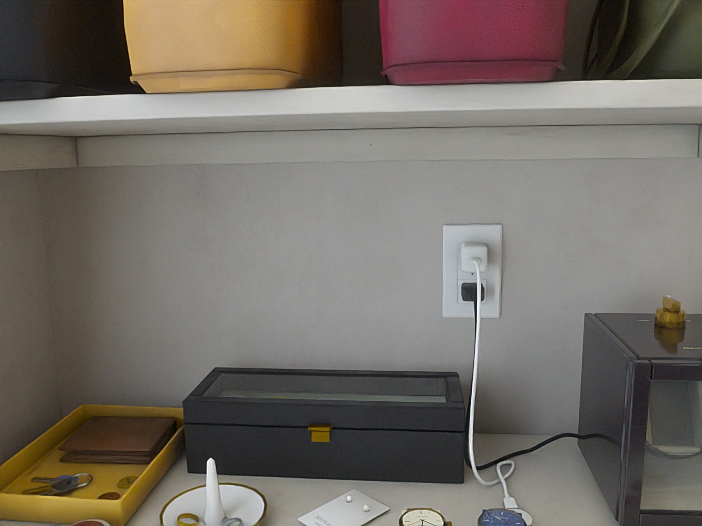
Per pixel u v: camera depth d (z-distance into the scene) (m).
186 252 0.792
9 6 0.436
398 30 0.412
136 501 0.599
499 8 0.395
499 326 0.759
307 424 0.653
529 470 0.671
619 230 0.723
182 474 0.675
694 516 0.538
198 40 0.421
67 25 0.478
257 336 0.799
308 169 0.755
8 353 0.741
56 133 0.669
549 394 0.765
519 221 0.735
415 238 0.753
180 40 0.423
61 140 0.735
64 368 0.841
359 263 0.767
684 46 0.450
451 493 0.629
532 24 0.396
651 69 0.471
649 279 0.728
